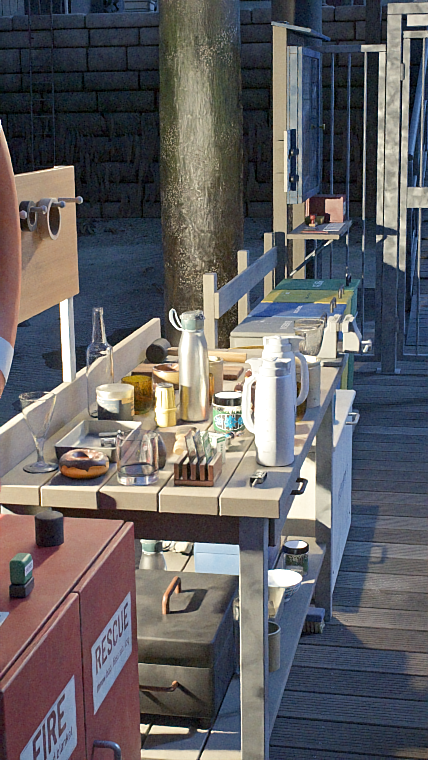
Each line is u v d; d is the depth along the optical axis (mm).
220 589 2803
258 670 2385
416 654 3503
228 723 2615
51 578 1931
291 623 3112
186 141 5861
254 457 2539
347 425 4308
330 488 3634
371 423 6023
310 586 3348
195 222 5941
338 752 2989
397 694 3269
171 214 6001
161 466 2458
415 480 5108
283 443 2458
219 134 5861
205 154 5866
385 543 4386
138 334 3446
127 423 2708
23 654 1669
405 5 6644
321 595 3718
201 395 2813
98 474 2405
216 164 5887
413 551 4304
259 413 2456
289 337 2685
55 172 2649
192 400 2811
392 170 6860
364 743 3022
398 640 3596
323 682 3343
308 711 3183
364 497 4899
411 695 3262
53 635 1760
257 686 2393
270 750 2995
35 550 2053
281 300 5342
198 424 2807
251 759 2433
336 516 3988
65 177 2717
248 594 2352
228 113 5871
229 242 6016
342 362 3424
